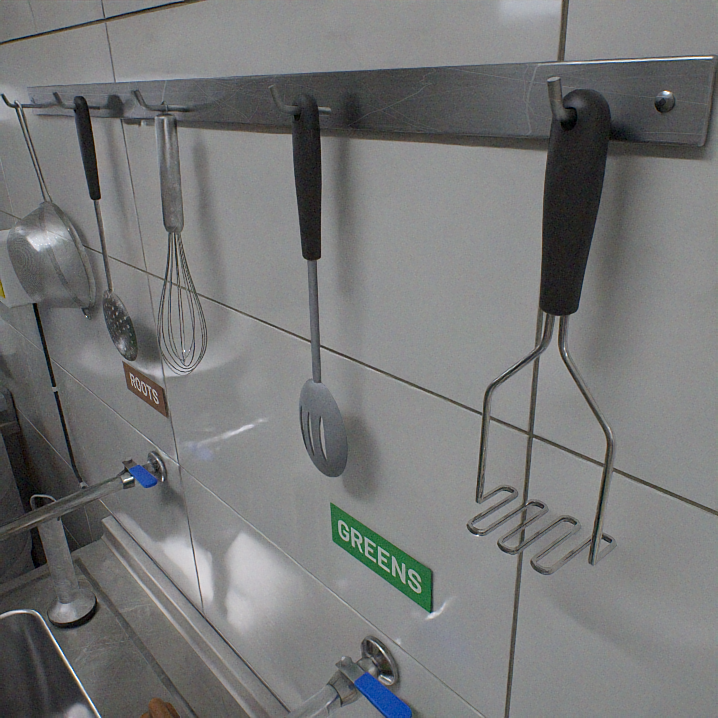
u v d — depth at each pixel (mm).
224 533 925
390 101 443
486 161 408
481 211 422
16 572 1474
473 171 418
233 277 693
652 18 312
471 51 394
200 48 614
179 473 993
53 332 1314
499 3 371
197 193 699
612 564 425
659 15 310
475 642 559
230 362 756
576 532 440
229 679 1017
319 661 809
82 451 1416
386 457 579
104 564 1291
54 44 879
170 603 1143
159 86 678
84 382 1247
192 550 1052
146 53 695
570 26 343
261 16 533
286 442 710
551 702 508
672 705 421
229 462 840
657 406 369
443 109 412
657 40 313
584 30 338
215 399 817
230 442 820
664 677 419
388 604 648
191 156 686
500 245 419
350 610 710
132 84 722
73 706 1137
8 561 1446
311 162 482
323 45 488
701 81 297
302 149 481
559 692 498
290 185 570
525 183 392
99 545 1345
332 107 488
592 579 441
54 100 916
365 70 454
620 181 347
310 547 738
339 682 646
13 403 1879
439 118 416
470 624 557
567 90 347
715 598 376
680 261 336
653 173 333
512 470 468
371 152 483
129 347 887
